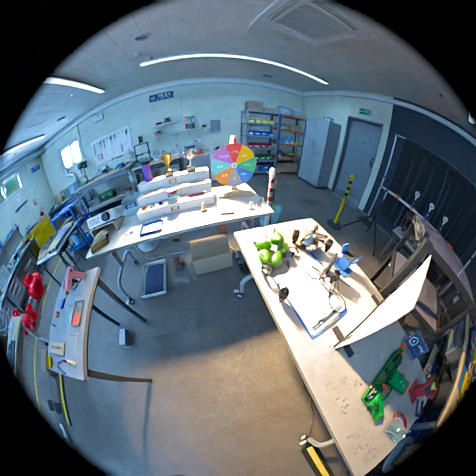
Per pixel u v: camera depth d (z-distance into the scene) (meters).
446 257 0.308
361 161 2.304
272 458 0.316
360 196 2.676
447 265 0.269
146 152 2.484
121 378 0.450
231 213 1.022
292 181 3.646
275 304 0.570
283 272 0.683
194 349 0.992
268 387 0.798
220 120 2.833
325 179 3.283
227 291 1.397
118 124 1.821
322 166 2.975
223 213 1.005
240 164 1.112
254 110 2.546
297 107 2.960
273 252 0.772
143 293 1.300
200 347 1.010
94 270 0.596
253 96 2.534
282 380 0.833
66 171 1.591
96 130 1.561
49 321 0.641
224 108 2.620
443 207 0.763
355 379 0.316
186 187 1.048
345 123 2.110
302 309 0.545
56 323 0.291
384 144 1.536
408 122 0.799
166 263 1.597
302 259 0.742
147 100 1.763
